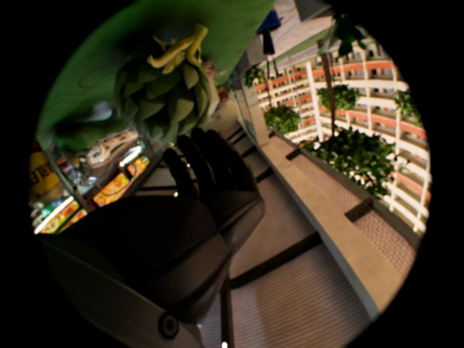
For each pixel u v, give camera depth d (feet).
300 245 9.332
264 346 7.142
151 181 30.664
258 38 10.751
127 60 0.485
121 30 0.385
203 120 0.659
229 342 6.964
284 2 6.071
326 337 5.937
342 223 7.987
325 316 6.598
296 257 9.637
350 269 6.259
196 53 0.670
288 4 6.392
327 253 8.621
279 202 13.977
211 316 9.543
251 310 8.953
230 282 10.415
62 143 0.981
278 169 14.731
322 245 9.124
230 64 1.811
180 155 41.699
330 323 6.263
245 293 9.994
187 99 0.535
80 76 0.521
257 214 0.268
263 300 8.976
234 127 47.969
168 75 0.484
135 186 29.083
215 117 48.703
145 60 0.462
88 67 0.492
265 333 7.594
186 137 0.502
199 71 0.576
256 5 0.543
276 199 14.485
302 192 11.060
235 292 10.409
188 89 0.533
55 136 0.998
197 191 0.559
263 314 8.388
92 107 1.045
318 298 7.358
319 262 8.562
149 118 0.543
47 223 13.547
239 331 8.375
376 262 5.846
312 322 6.743
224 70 2.129
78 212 16.771
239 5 0.507
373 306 4.827
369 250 6.360
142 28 0.429
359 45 3.511
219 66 1.676
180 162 0.528
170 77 0.487
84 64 0.455
